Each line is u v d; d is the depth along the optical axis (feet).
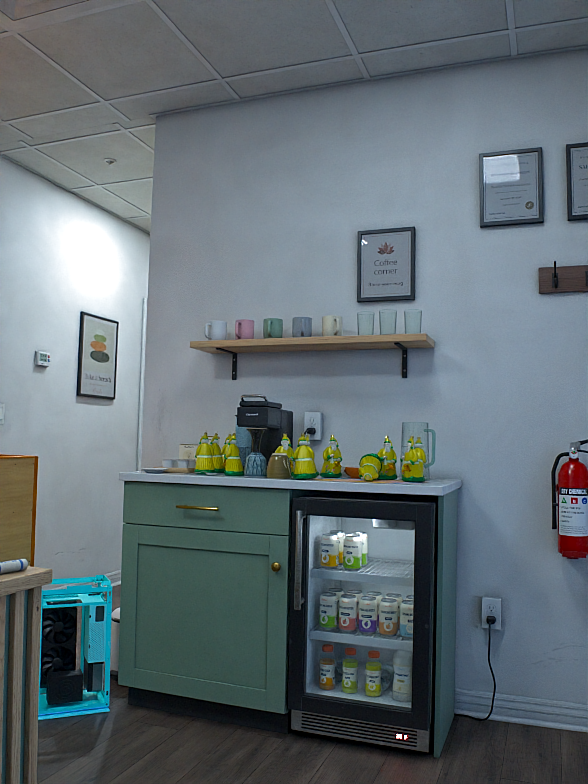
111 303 15.672
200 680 8.020
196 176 10.473
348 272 9.497
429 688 7.154
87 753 7.142
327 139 9.759
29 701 4.380
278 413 8.887
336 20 8.212
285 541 7.781
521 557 8.423
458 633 8.615
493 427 8.662
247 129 10.226
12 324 12.721
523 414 8.546
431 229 9.133
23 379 12.994
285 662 7.673
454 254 9.001
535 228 8.661
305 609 7.654
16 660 4.265
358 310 9.405
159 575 8.343
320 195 9.731
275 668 7.707
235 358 9.973
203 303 10.258
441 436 8.883
